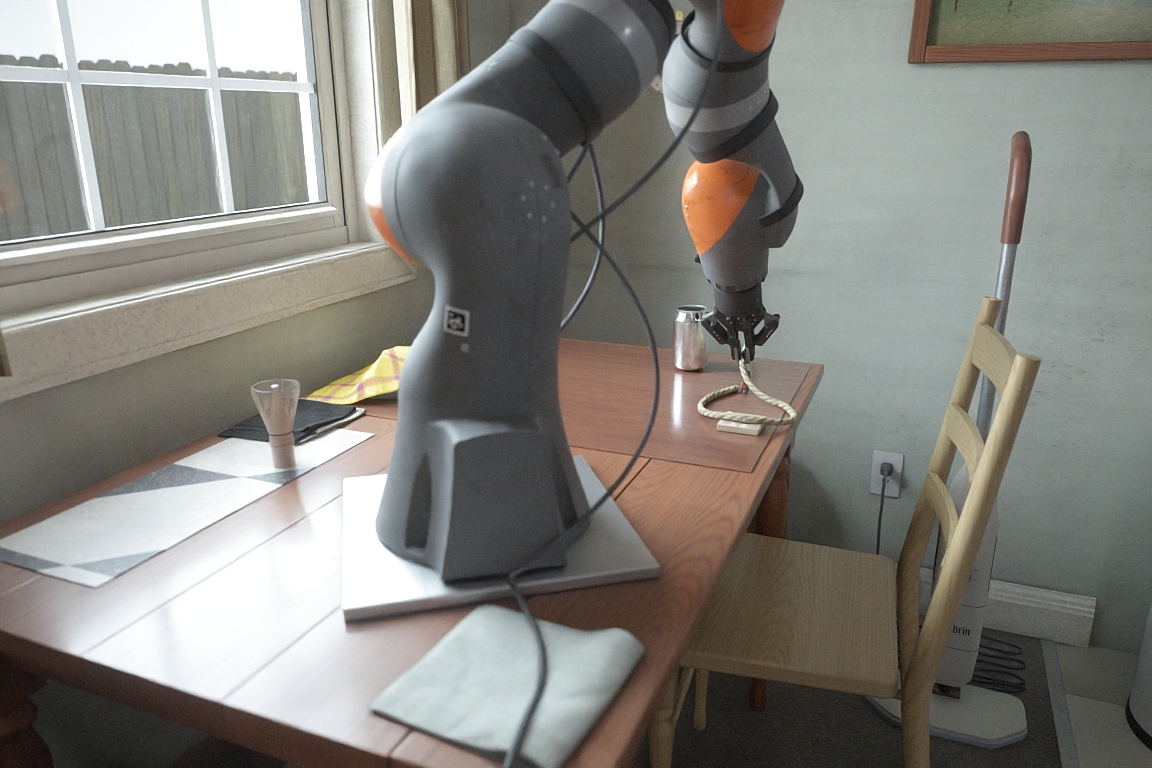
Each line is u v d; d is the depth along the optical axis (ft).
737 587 4.658
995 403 6.381
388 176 2.676
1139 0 5.368
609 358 5.439
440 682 2.289
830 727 5.723
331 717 2.183
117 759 4.203
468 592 2.678
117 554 2.999
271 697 2.260
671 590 2.766
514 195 2.509
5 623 2.599
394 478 2.950
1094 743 5.567
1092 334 6.006
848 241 6.468
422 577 2.761
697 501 3.410
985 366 4.265
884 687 3.879
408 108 5.350
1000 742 5.507
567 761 2.030
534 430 2.671
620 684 2.282
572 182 7.196
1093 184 5.755
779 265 6.718
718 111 3.492
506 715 2.132
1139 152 5.607
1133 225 5.732
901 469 6.774
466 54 5.466
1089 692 6.062
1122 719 5.788
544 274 2.642
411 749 2.071
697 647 4.130
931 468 4.703
